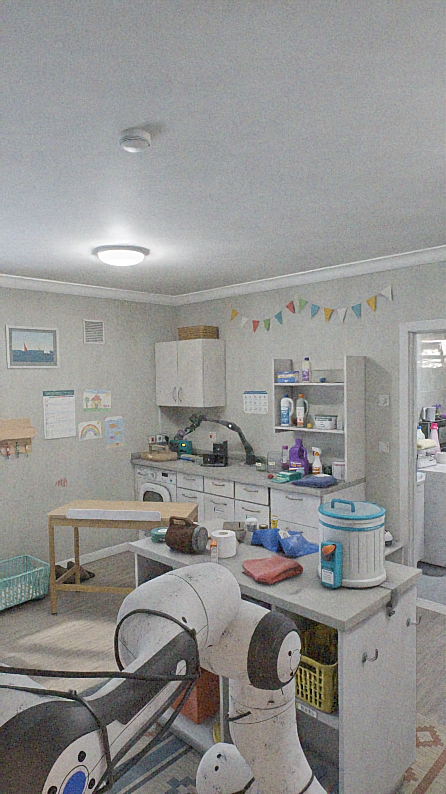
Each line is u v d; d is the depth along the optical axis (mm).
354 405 3921
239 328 4943
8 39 1298
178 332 5138
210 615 657
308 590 1955
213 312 5177
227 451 4734
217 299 5128
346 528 1955
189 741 2417
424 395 5382
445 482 4489
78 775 401
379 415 3975
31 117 1686
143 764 2305
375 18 1247
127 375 5150
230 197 2477
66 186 2295
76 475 4770
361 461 4017
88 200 2481
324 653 2143
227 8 1204
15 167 2080
